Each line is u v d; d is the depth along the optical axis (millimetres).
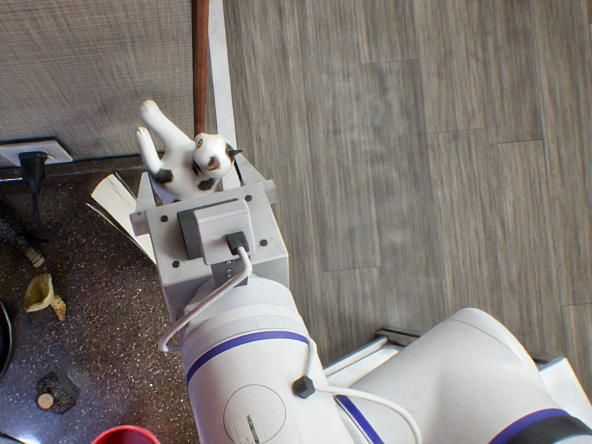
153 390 1032
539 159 1952
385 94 1955
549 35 1959
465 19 1960
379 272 1946
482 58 1957
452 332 608
